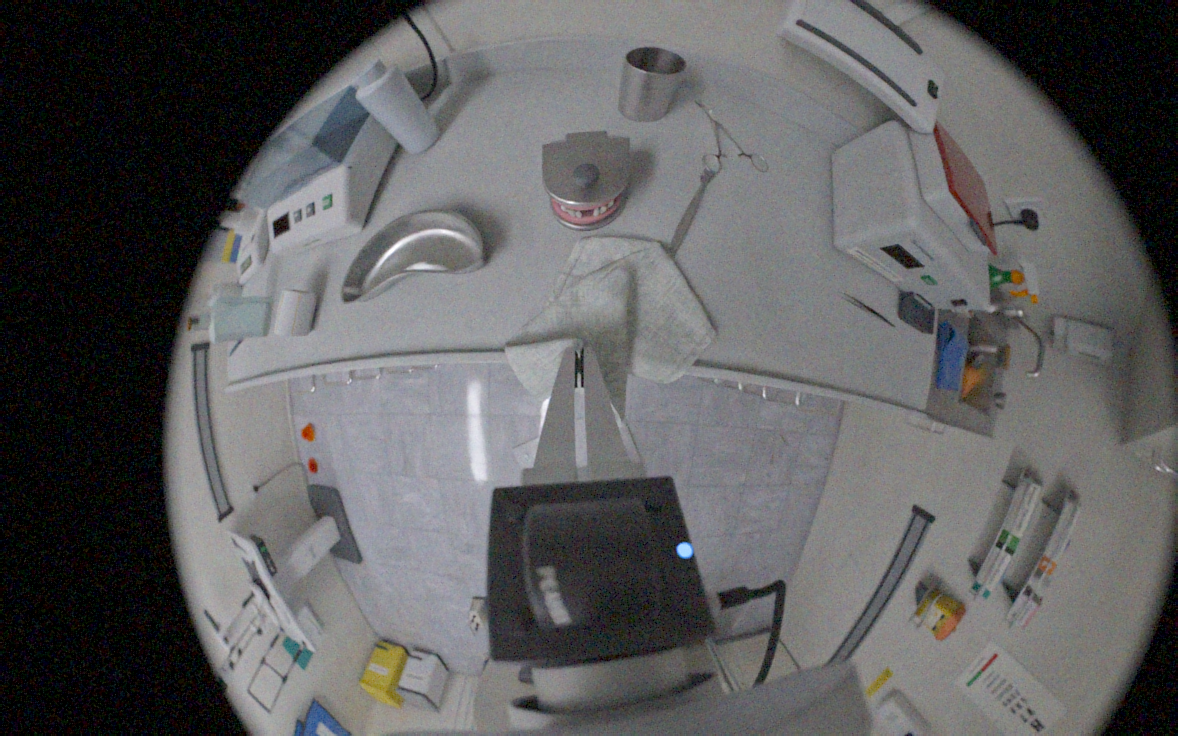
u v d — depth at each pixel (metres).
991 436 0.625
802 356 0.344
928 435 0.964
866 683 1.020
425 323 0.218
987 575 0.551
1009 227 0.182
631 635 0.072
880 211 0.202
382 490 0.958
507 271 0.229
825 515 1.601
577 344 0.193
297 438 0.671
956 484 0.816
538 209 0.214
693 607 0.082
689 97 0.187
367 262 0.152
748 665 1.594
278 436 0.517
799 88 0.155
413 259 0.186
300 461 0.704
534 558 0.065
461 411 0.997
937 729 0.508
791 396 1.370
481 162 0.168
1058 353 0.336
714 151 0.228
